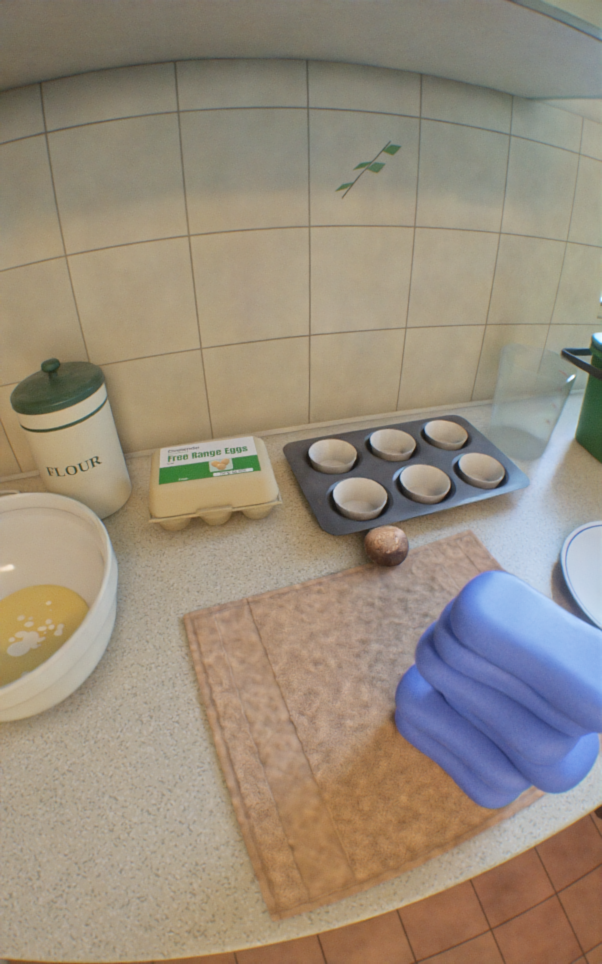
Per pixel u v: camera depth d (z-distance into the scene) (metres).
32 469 0.621
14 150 0.366
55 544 0.430
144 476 0.614
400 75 0.403
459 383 0.718
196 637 0.407
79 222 0.441
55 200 0.416
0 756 0.303
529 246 0.584
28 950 0.178
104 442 0.504
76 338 0.526
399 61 0.365
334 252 0.539
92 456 0.494
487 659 0.218
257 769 0.307
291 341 0.605
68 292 0.487
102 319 0.521
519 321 0.667
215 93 0.386
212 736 0.333
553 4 0.159
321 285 0.564
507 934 0.645
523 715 0.218
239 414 0.657
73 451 0.475
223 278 0.529
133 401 0.601
